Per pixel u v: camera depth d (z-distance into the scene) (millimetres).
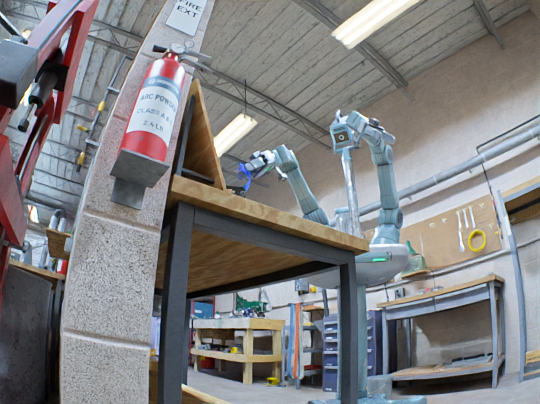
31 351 898
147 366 427
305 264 1044
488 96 2536
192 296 1700
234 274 1232
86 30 845
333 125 1628
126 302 450
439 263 2673
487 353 1923
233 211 667
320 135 4822
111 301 435
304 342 3870
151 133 479
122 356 409
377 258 1247
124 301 449
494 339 1558
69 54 826
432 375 1870
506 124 2313
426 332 2558
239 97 4057
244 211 679
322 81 3730
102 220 471
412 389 2237
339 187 4211
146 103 499
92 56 3242
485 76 2579
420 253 2832
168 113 519
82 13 687
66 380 335
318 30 3007
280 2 2734
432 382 2268
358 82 3685
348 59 3354
